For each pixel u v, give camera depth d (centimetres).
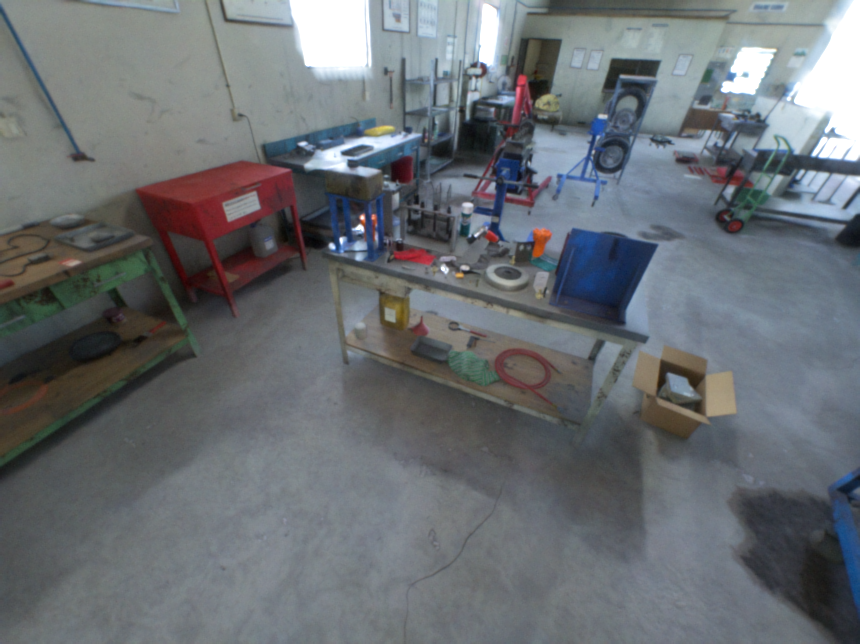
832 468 192.5
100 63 202.5
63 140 197.4
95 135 209.3
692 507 172.0
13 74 174.5
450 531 158.4
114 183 224.4
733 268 377.5
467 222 199.1
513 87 1032.3
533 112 993.5
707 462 191.8
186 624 129.4
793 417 219.5
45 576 138.9
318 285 314.0
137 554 146.0
